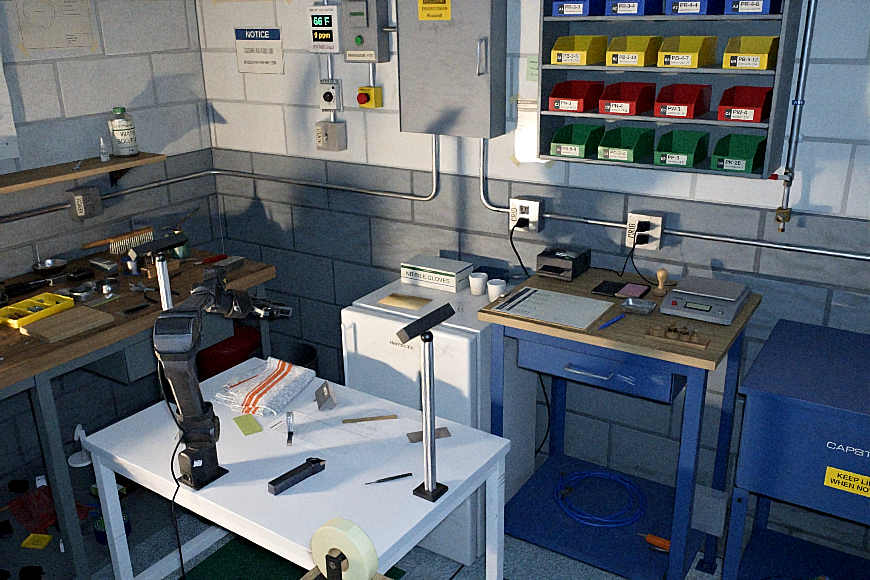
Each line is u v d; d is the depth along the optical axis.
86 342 2.184
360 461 1.925
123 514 2.529
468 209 2.742
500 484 2.028
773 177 2.102
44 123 2.712
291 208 3.206
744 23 2.087
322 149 2.949
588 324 2.072
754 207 2.222
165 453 1.977
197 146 3.286
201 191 3.346
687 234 2.325
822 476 1.810
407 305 2.510
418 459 1.929
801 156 2.116
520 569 2.585
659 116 2.106
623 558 2.253
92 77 2.832
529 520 2.426
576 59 2.182
